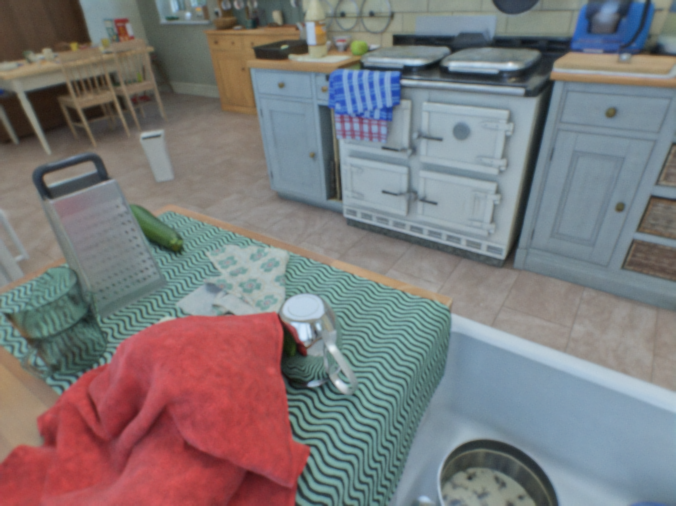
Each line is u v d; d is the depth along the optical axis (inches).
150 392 13.91
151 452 14.02
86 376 18.20
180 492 13.14
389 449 19.31
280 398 16.10
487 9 84.18
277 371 17.04
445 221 83.87
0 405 20.09
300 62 88.76
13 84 146.66
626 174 65.57
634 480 23.21
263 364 16.55
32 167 151.84
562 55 79.06
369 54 81.91
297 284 26.51
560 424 24.21
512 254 88.33
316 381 19.70
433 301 24.19
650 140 61.65
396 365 20.47
